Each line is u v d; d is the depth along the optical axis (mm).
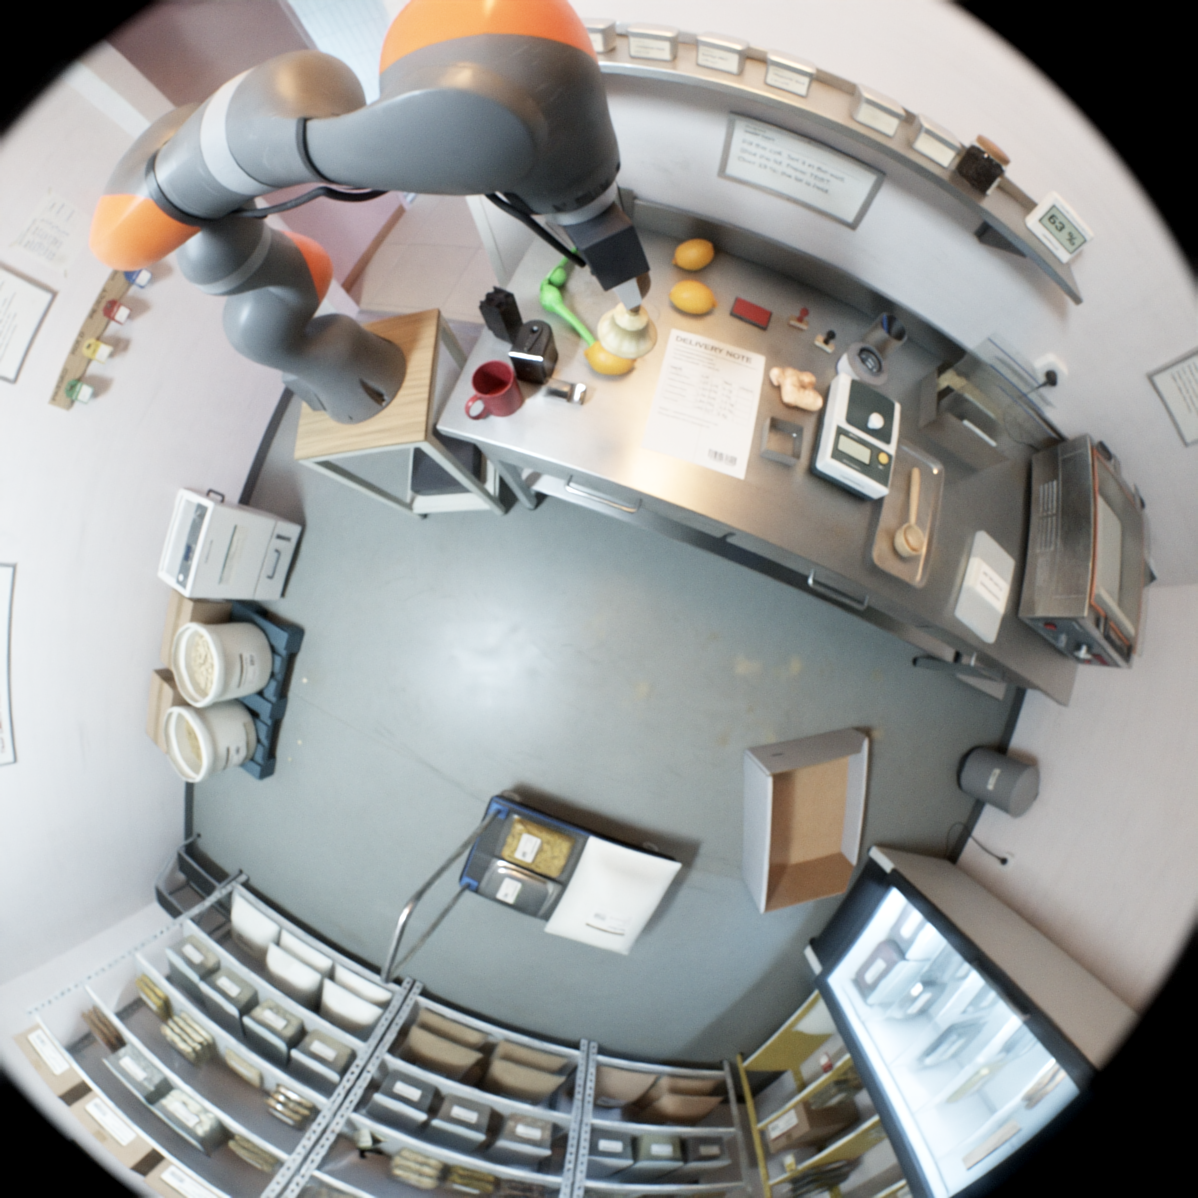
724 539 1396
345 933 1794
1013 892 872
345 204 1450
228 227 302
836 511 757
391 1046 1519
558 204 230
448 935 1720
